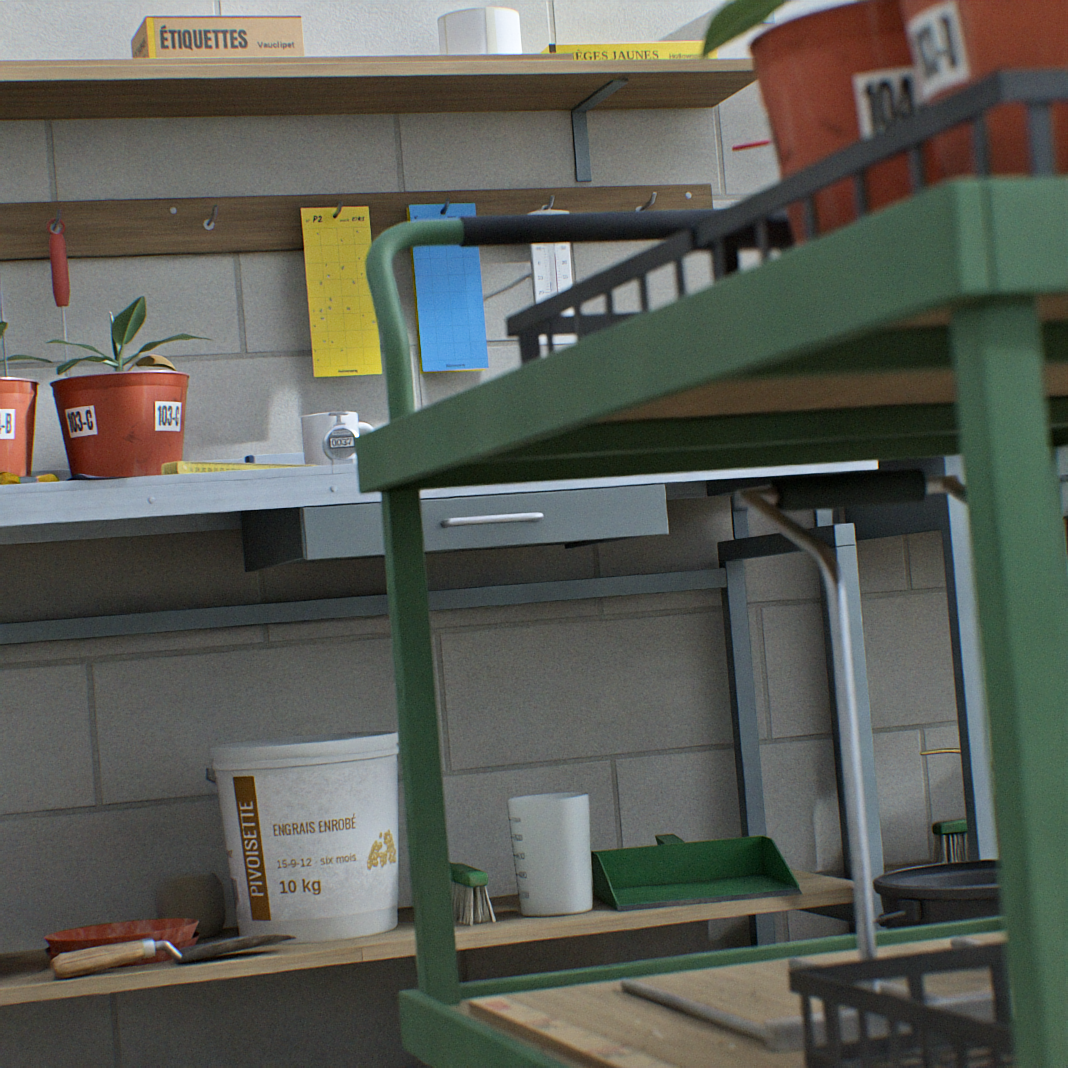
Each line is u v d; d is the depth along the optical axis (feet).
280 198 11.786
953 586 11.046
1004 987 5.961
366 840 10.621
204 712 11.601
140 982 10.036
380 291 7.498
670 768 12.255
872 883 10.875
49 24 11.578
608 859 11.497
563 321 6.351
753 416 6.495
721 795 12.325
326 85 11.304
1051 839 3.623
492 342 12.116
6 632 11.175
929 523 11.483
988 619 3.673
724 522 12.414
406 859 11.841
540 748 12.067
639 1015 6.728
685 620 12.323
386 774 10.740
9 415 10.722
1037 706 3.629
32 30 11.553
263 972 10.183
